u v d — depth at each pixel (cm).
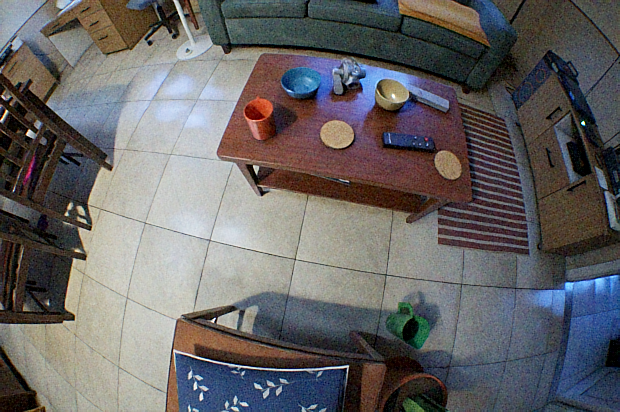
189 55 139.1
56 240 98.7
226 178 108.9
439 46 101.0
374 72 75.6
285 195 106.0
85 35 157.7
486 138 116.4
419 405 53.3
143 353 82.5
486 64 96.8
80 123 128.0
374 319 89.1
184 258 97.2
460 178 62.4
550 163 84.0
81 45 159.4
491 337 82.9
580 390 50.7
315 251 98.2
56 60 148.3
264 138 65.2
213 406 34.4
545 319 82.1
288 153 64.9
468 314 87.5
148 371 79.8
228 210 104.0
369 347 61.5
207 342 49.0
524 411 64.7
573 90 64.6
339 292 92.9
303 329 88.4
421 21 90.6
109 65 150.0
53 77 140.8
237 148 65.7
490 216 101.3
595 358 63.6
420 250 97.6
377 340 86.2
